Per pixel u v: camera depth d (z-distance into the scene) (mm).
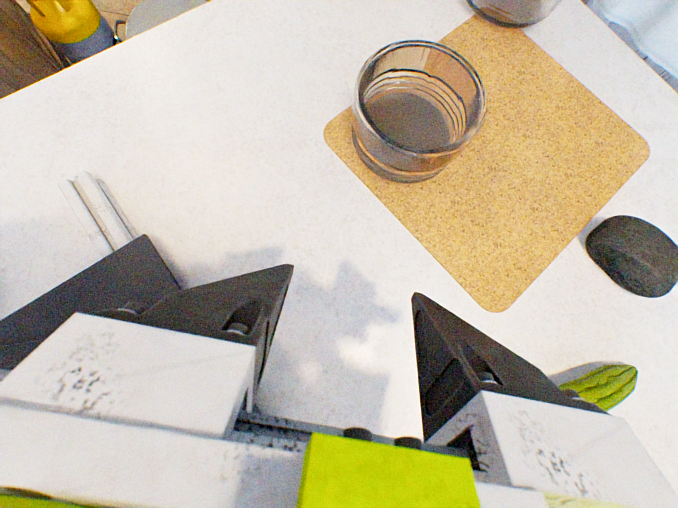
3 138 330
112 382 56
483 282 329
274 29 388
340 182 346
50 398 52
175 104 354
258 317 85
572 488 60
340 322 311
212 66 369
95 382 55
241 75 369
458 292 327
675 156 387
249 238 324
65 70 354
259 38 383
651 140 390
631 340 329
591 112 391
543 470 61
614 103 400
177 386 58
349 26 397
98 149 335
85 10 1108
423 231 338
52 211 316
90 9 1122
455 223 343
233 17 387
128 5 1468
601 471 64
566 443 67
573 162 372
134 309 74
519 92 390
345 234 333
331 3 404
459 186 353
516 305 328
